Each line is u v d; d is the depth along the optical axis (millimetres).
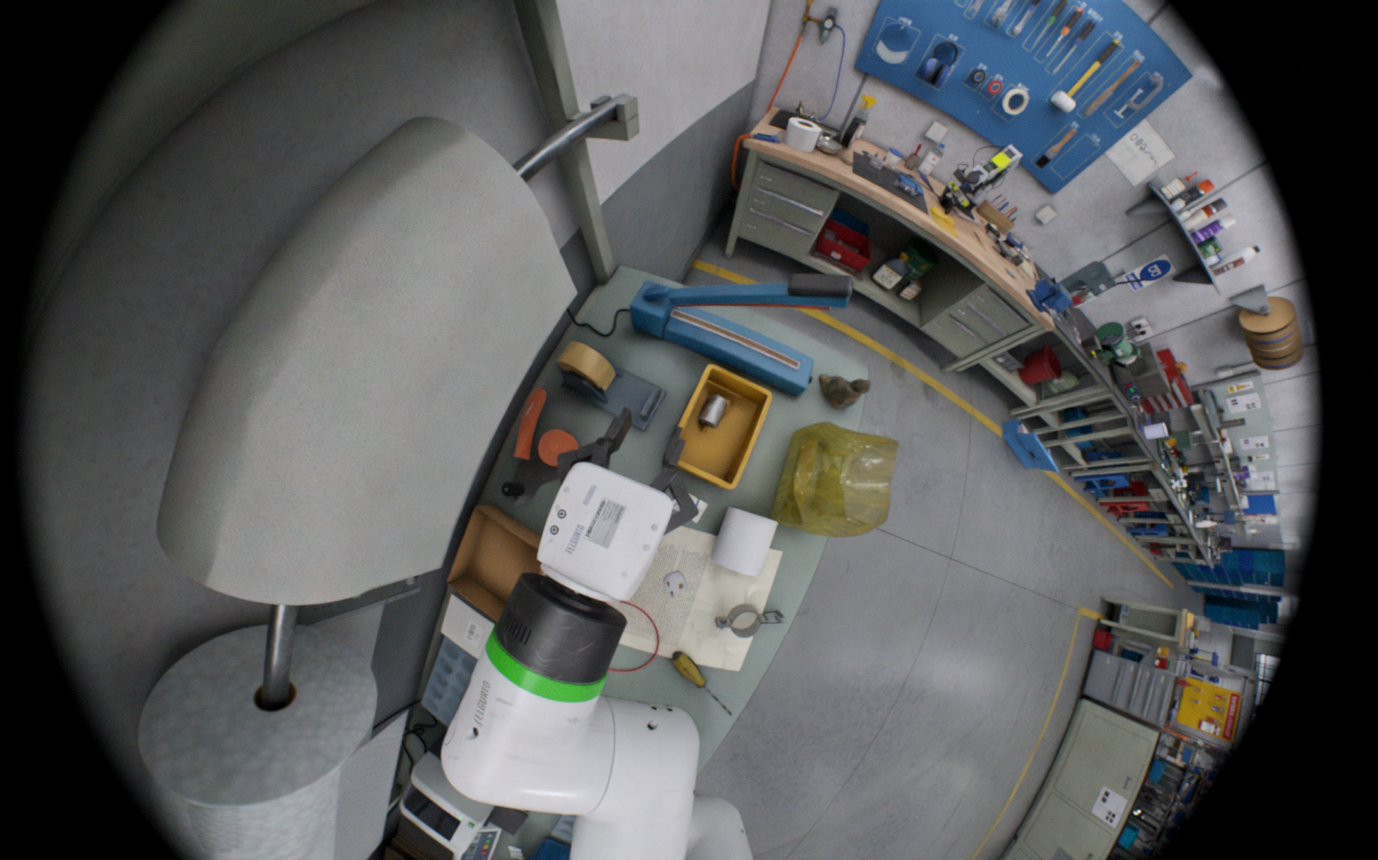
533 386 626
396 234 100
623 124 262
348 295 91
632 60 318
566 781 100
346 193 79
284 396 74
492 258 156
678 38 354
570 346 476
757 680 444
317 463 91
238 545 54
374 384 114
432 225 113
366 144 121
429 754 286
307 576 85
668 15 284
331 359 91
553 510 214
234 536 53
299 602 78
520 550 508
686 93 535
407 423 142
